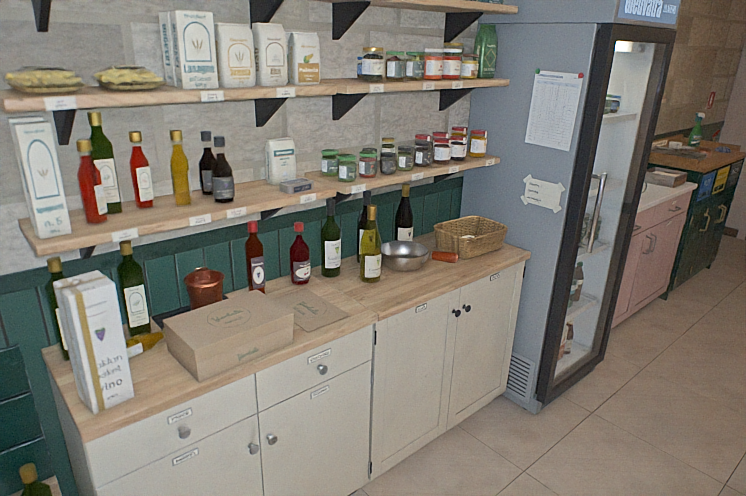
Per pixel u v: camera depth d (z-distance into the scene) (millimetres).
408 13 2029
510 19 2160
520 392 2569
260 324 1450
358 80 1831
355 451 1911
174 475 1404
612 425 2519
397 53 1783
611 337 3292
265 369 1506
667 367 2995
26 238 1295
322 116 1907
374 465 2020
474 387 2375
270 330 1474
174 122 1559
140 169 1415
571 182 2132
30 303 1442
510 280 2302
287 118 1813
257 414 1547
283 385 1572
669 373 2940
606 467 2264
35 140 1163
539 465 2266
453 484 2155
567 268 2220
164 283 1688
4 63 1246
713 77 4466
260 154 1784
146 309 1549
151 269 1645
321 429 1748
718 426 2530
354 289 1901
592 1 1894
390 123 2139
